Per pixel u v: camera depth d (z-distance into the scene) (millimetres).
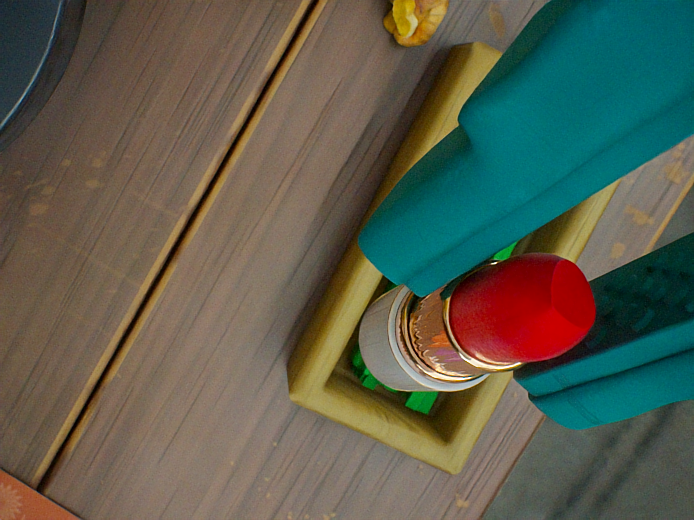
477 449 348
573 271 103
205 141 319
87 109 313
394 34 313
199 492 341
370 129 323
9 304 323
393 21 313
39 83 281
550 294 96
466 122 91
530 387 122
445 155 105
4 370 326
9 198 316
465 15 320
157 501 340
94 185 318
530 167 89
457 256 109
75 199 318
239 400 336
